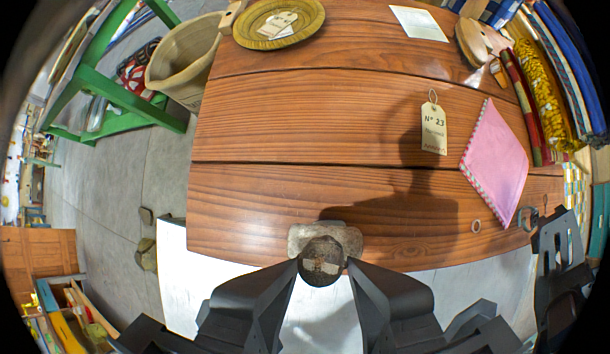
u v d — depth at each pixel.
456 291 0.265
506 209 0.186
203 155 0.278
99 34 0.271
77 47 0.208
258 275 0.087
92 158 1.087
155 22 1.260
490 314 0.219
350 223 0.235
